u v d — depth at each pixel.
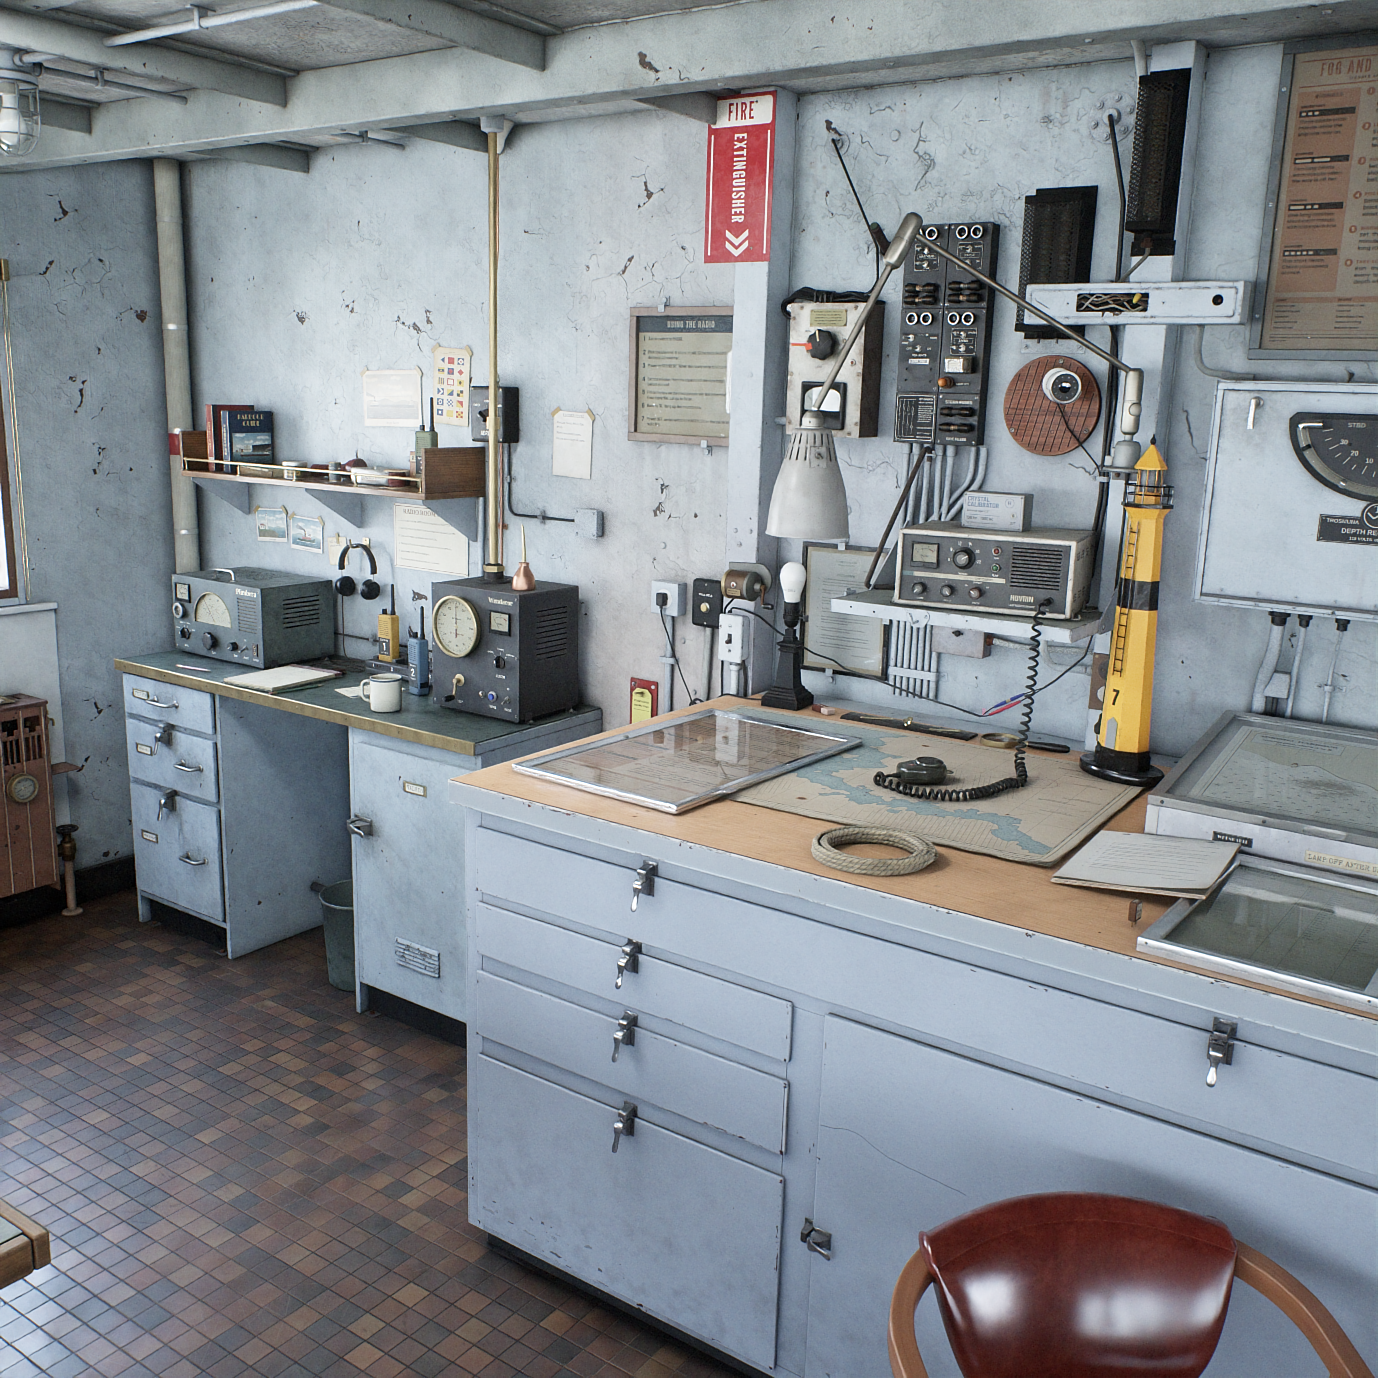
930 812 2.348
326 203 3.940
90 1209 2.810
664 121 3.235
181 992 3.804
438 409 3.814
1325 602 2.405
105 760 4.434
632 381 3.393
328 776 4.230
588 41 2.499
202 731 3.895
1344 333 2.472
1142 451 2.642
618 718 3.626
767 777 2.516
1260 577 2.460
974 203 2.834
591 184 3.388
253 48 2.753
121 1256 2.664
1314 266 2.482
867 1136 2.096
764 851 2.138
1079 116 2.683
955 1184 2.018
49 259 4.032
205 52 2.762
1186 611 2.722
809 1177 2.192
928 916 1.941
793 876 2.065
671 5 2.350
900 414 2.960
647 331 3.357
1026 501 2.687
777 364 3.121
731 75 2.343
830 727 2.929
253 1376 2.356
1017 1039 1.925
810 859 2.108
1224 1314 1.637
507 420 3.611
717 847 2.150
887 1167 2.084
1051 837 2.231
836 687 3.221
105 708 4.406
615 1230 2.457
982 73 2.776
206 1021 3.639
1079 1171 1.898
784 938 2.131
